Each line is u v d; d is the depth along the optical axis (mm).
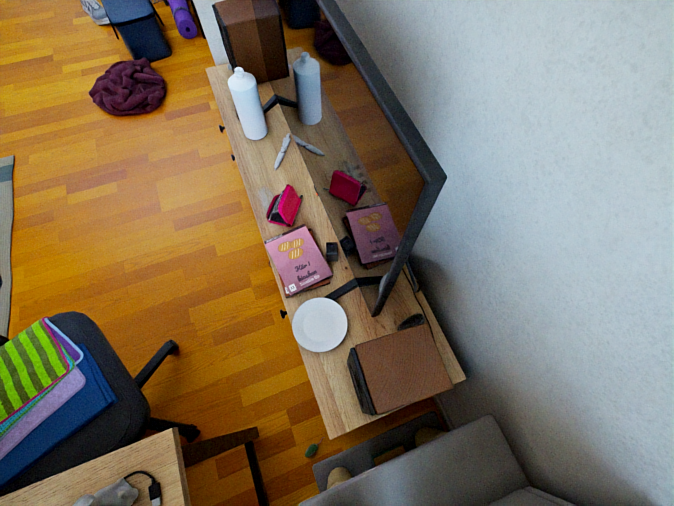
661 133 314
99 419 804
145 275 1450
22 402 796
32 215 1558
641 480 473
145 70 1895
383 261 575
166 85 1930
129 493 505
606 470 533
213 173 1682
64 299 1398
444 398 1180
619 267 398
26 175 1649
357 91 429
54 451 773
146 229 1543
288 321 1384
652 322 382
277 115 1205
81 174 1660
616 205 376
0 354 856
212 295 1421
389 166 412
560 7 362
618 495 526
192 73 1976
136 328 1356
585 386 515
